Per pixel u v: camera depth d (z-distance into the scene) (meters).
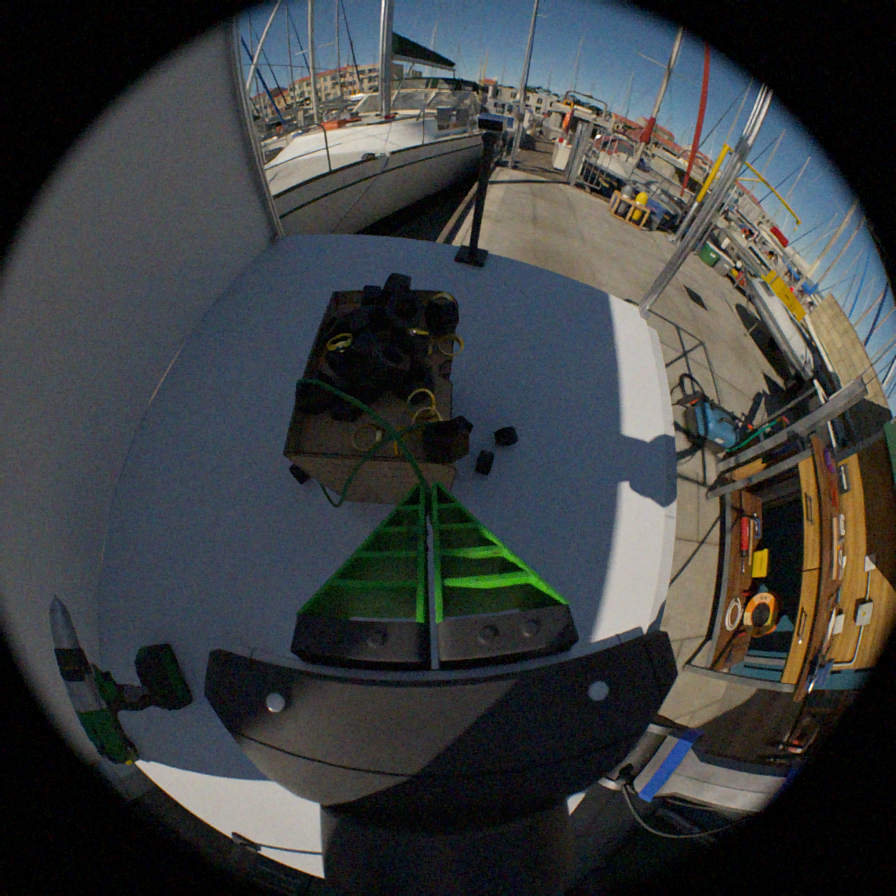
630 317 0.494
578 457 0.370
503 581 0.084
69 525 0.160
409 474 0.204
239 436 0.350
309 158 2.185
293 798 0.143
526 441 0.373
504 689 0.051
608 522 0.340
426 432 0.174
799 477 0.602
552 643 0.062
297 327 0.424
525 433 0.377
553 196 2.692
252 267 0.496
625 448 0.380
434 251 0.517
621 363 0.440
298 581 0.292
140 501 0.294
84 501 0.204
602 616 0.294
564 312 0.472
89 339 0.171
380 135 2.150
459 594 0.087
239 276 0.485
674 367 1.661
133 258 0.195
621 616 0.293
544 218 2.314
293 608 0.279
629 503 0.351
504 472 0.357
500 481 0.352
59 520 0.136
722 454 1.434
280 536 0.309
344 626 0.068
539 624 0.068
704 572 1.138
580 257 2.049
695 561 1.165
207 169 0.223
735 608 0.865
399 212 3.326
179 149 0.127
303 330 0.422
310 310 0.439
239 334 0.418
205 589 0.268
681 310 1.989
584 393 0.408
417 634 0.068
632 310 0.505
